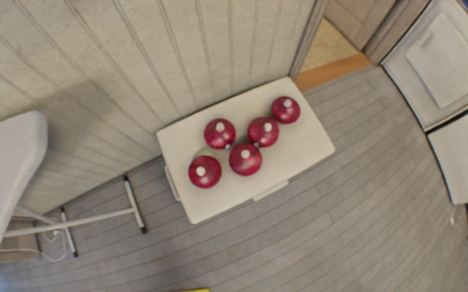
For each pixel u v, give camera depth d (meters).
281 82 0.755
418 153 1.026
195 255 0.904
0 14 0.109
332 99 1.155
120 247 0.909
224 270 0.877
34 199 0.709
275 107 0.659
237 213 0.968
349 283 0.812
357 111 1.128
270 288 0.838
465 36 0.420
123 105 0.552
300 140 0.680
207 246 0.918
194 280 0.860
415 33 0.797
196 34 0.445
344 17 1.226
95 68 0.375
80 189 0.925
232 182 0.642
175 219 0.962
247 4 0.413
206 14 0.398
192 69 0.566
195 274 0.871
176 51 0.469
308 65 1.239
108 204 0.984
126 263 0.881
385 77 1.222
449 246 0.769
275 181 0.640
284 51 0.679
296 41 0.645
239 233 0.936
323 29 1.366
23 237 0.753
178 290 0.840
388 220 0.908
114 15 0.288
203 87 0.681
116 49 0.365
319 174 1.016
